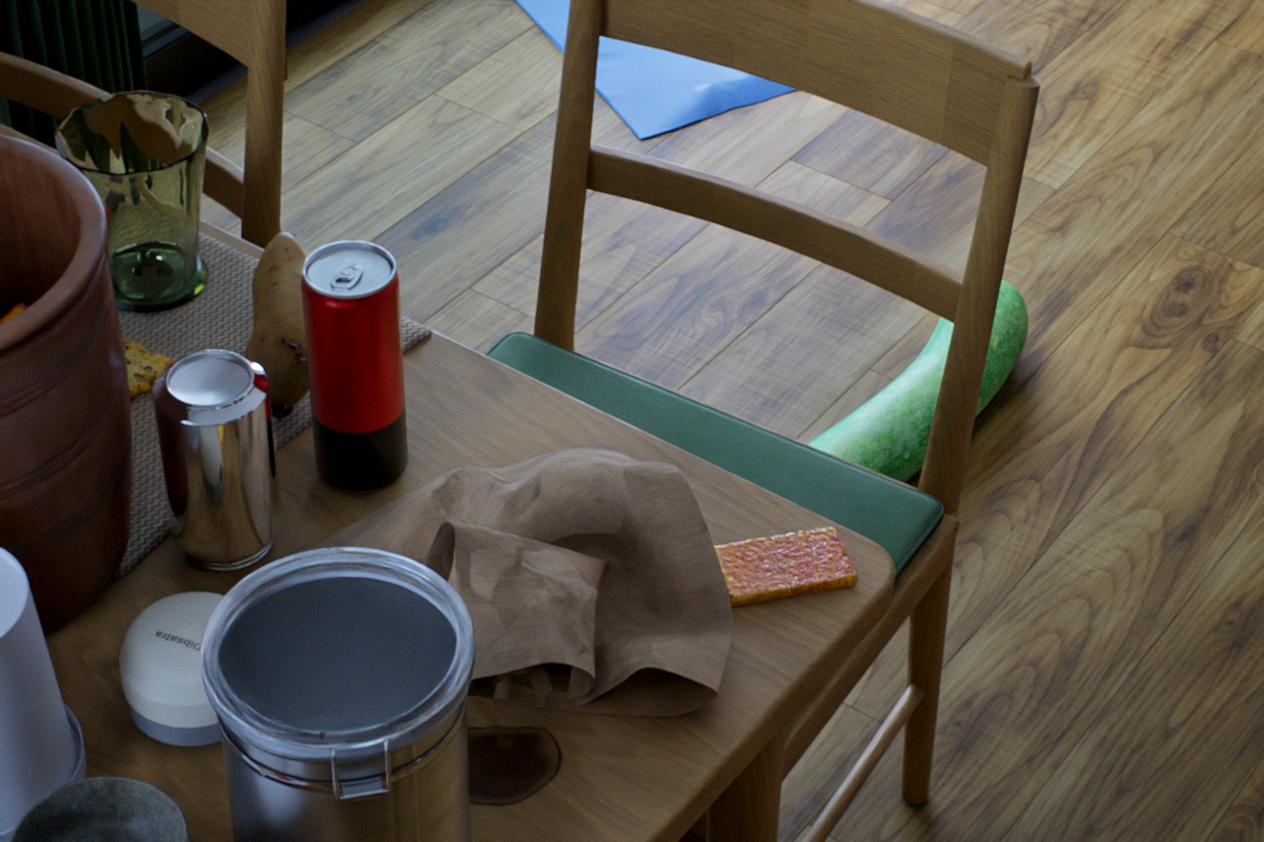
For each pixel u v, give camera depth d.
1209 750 2.267
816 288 2.818
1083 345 2.746
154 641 1.287
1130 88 3.178
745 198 1.925
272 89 1.830
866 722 2.285
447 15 3.281
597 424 1.525
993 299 1.810
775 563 1.419
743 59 1.875
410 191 2.953
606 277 2.825
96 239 1.278
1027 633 2.383
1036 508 2.527
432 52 3.206
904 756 2.169
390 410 1.433
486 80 3.155
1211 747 2.270
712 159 3.023
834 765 2.242
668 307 2.783
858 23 1.797
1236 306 2.810
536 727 1.323
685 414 1.948
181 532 1.394
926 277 1.857
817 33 1.825
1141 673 2.344
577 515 1.417
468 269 2.831
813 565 1.418
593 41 1.904
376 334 1.390
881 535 1.841
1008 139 1.738
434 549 1.330
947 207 2.953
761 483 1.879
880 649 1.866
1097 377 2.701
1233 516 2.525
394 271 1.386
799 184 2.984
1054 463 2.584
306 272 1.390
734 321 2.765
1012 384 2.687
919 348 2.734
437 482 1.438
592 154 1.967
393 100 3.112
